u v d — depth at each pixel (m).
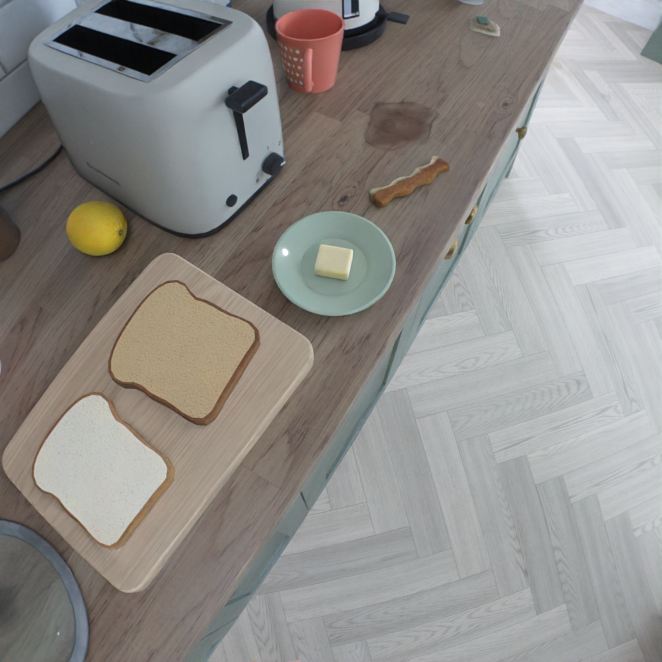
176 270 0.489
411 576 1.202
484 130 0.591
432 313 1.501
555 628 1.118
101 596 0.378
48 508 0.393
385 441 1.351
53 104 0.434
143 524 0.392
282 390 0.440
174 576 0.390
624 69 2.067
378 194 0.532
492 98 0.618
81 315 0.491
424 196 0.546
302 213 0.536
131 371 0.433
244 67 0.398
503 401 1.390
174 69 0.369
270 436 0.442
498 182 1.426
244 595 0.928
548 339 1.464
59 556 0.384
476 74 0.640
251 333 0.447
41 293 0.502
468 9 0.723
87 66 0.381
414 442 1.348
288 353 0.454
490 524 1.252
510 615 1.144
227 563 0.397
